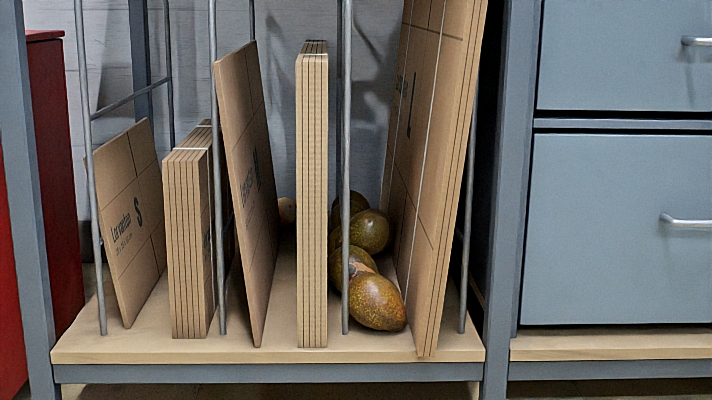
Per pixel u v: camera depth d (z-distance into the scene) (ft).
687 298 3.356
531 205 3.204
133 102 5.283
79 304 4.434
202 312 3.288
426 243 3.214
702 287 3.345
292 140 5.407
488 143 3.747
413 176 3.797
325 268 3.154
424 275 3.188
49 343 3.176
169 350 3.205
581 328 3.484
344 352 3.230
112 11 5.111
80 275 4.454
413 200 3.719
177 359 3.203
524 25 2.891
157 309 3.626
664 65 3.069
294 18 5.180
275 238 4.420
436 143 3.197
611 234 3.256
